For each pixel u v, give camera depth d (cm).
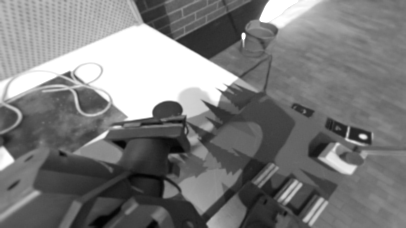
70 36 49.0
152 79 48.5
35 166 7.7
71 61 51.3
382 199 100.4
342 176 36.6
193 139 40.0
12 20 38.0
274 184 35.5
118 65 50.9
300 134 41.2
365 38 173.1
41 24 42.1
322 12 194.3
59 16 43.2
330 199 99.8
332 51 162.5
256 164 37.4
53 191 6.7
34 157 8.8
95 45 54.9
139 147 16.1
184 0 76.9
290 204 33.7
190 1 79.9
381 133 121.4
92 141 39.2
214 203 33.5
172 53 53.8
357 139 114.5
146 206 8.6
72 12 44.4
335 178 36.3
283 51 161.1
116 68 50.3
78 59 51.7
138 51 54.0
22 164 8.7
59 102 43.9
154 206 9.1
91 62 51.2
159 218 9.2
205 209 33.0
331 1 206.2
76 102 43.2
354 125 124.1
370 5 203.6
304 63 153.9
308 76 146.4
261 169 36.9
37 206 6.4
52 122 41.1
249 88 47.7
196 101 45.2
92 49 54.0
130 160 14.5
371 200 100.0
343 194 101.3
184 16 85.5
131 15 56.3
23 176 7.3
